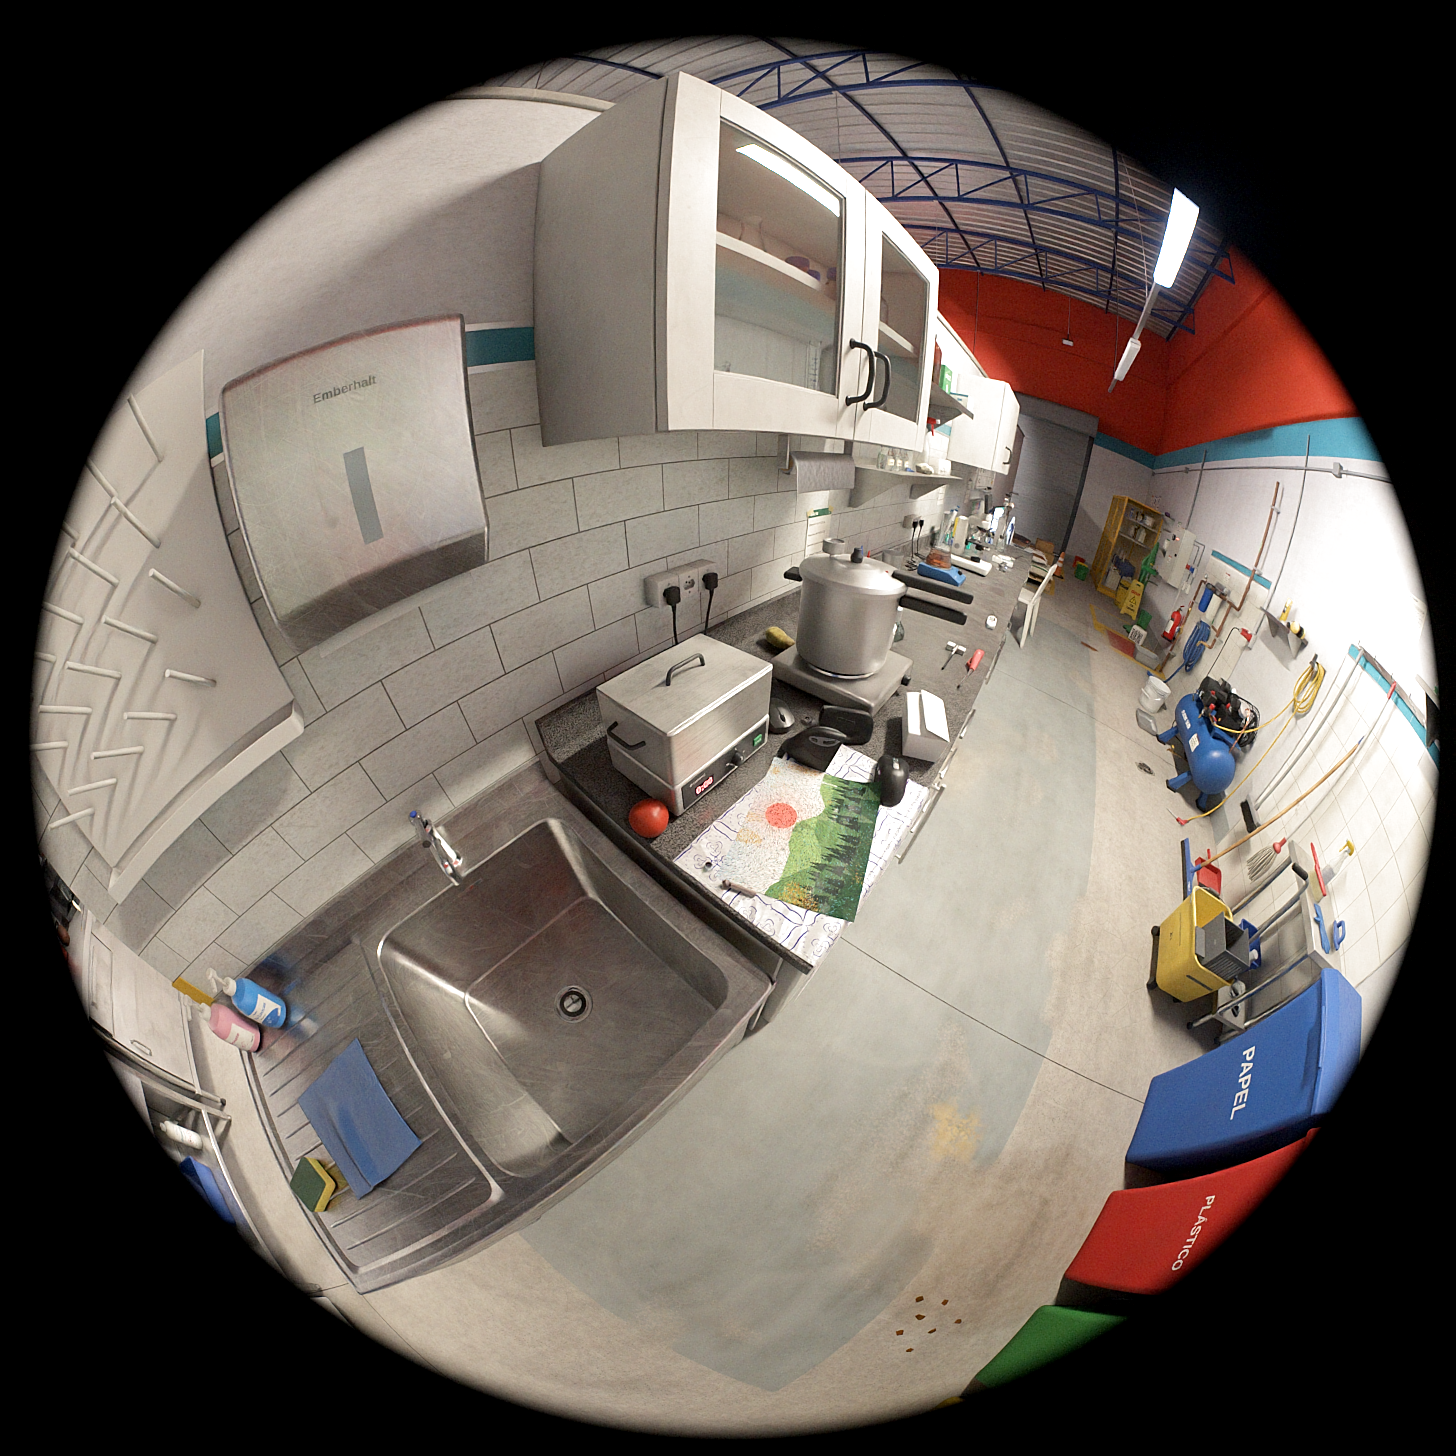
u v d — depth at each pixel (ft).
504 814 2.427
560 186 0.543
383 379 0.687
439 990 2.012
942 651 3.771
